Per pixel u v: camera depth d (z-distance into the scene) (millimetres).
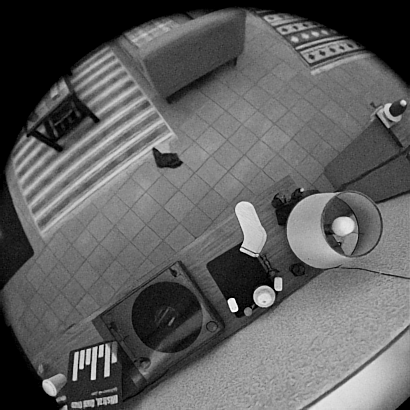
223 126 1760
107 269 1719
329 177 1702
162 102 1770
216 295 935
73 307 1707
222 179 1743
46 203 1737
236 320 931
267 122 1761
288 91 1772
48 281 1715
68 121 1605
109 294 1711
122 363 924
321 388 375
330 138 1756
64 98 1332
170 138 1755
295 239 628
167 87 1518
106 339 928
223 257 937
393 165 1067
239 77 1778
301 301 812
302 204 636
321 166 1746
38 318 1703
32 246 1727
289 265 939
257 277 934
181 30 1175
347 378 357
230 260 937
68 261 1721
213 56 1483
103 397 761
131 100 1769
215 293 935
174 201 1737
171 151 1754
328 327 545
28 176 1748
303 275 938
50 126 1607
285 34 1795
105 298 1710
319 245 537
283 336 657
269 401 429
